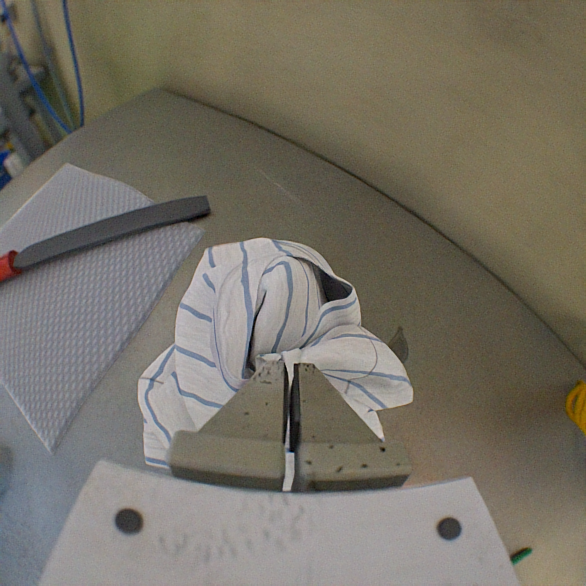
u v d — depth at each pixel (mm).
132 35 273
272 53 221
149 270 197
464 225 249
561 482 152
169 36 253
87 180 231
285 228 234
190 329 153
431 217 270
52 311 168
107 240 196
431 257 245
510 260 236
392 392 166
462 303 227
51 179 227
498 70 124
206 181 247
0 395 128
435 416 178
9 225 193
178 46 263
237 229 226
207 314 155
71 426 137
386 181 274
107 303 180
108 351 165
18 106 367
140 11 227
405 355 197
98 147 257
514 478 156
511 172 177
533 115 130
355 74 199
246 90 279
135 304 184
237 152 273
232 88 286
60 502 109
